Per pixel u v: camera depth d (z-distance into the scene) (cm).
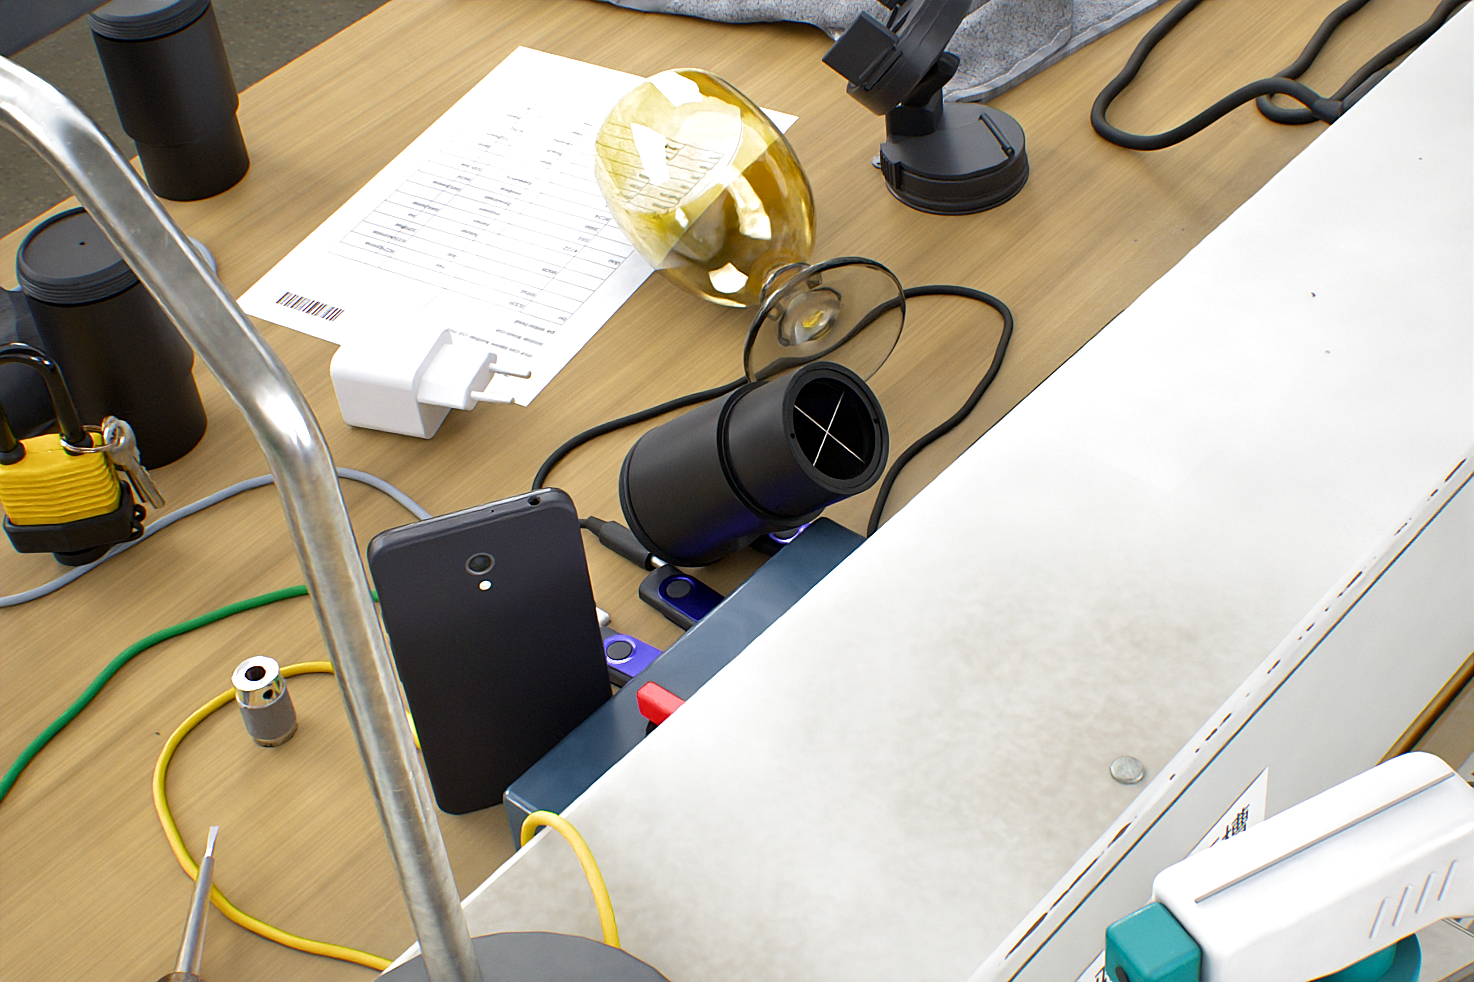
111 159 44.3
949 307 105.2
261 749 89.6
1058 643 73.5
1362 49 117.0
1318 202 88.6
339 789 87.8
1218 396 81.2
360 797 87.4
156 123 113.0
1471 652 87.2
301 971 81.8
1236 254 86.8
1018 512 77.9
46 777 89.5
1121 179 111.0
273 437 45.1
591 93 120.3
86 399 99.0
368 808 87.0
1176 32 119.6
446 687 81.8
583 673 83.2
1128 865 69.3
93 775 89.4
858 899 67.0
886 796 69.7
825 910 66.8
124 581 97.0
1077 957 69.1
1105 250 107.1
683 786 70.6
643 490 91.3
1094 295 104.9
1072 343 102.6
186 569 97.2
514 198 114.2
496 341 106.3
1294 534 76.0
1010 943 65.5
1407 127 91.5
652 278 108.7
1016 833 68.2
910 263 107.7
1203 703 71.2
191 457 102.4
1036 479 79.0
